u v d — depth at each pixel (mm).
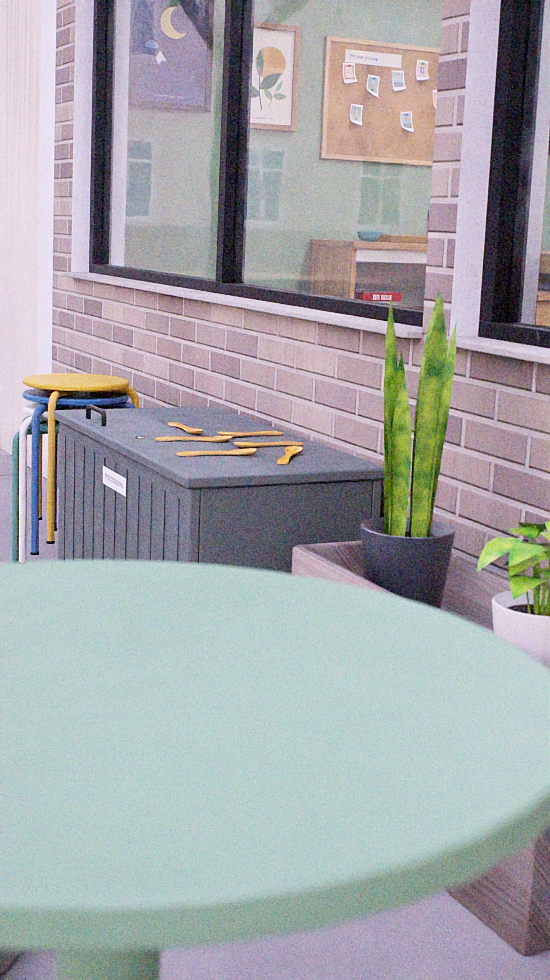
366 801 692
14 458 3740
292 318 3189
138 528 2879
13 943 580
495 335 2550
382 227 5556
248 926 596
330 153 5373
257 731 782
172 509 2688
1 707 802
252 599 1056
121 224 4827
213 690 847
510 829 683
